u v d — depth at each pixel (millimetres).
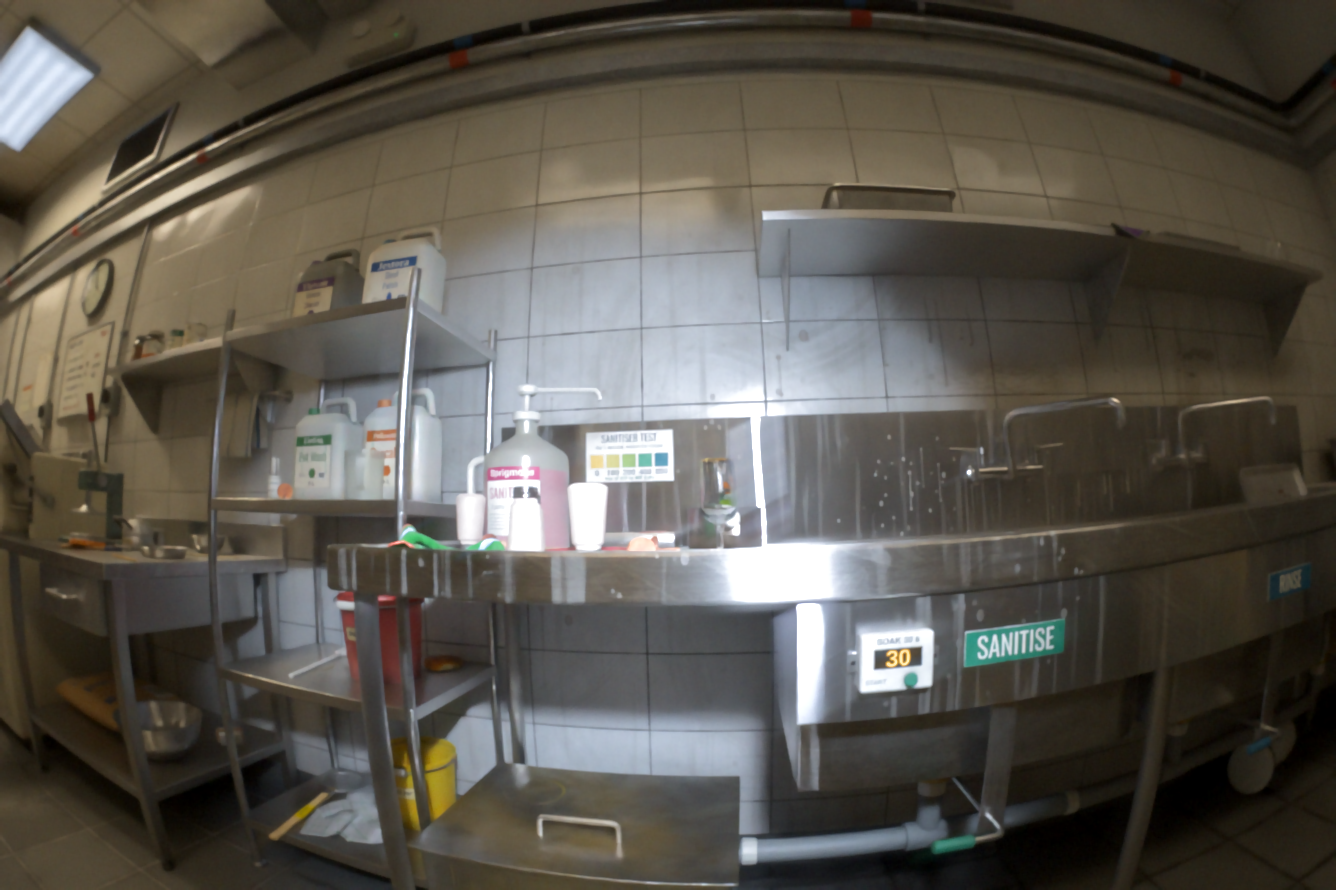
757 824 1267
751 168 1486
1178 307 1287
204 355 1415
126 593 928
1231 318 1254
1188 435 1221
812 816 1254
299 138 1670
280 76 1824
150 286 1765
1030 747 664
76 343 1820
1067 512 1251
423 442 1288
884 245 1235
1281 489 1036
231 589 1305
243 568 1308
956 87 1454
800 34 1534
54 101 1501
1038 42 1385
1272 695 557
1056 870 932
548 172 1557
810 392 1392
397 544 762
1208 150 1321
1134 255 1120
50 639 1148
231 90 1877
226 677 1014
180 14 1280
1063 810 816
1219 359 1249
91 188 2022
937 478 1306
